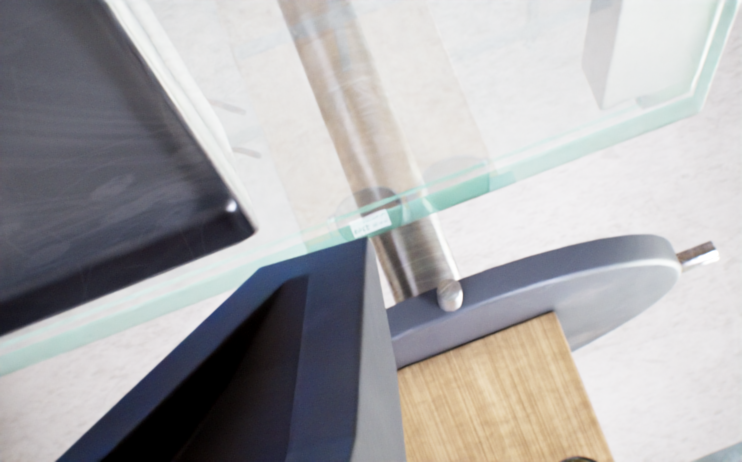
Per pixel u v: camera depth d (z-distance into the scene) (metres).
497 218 2.342
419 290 1.683
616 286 1.629
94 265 0.578
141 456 0.153
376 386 0.150
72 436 2.304
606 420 2.280
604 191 2.344
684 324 2.302
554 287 1.538
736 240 2.323
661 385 2.287
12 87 0.439
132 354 2.323
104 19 0.423
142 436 0.153
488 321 1.569
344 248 0.171
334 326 0.156
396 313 1.509
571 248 1.538
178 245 0.577
